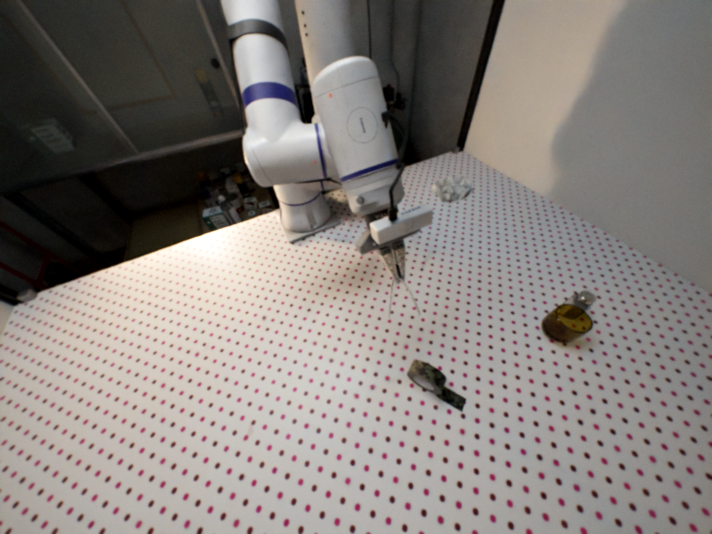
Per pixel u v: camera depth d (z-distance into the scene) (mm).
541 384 555
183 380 601
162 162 1777
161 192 1908
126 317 724
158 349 655
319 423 529
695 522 408
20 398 593
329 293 741
